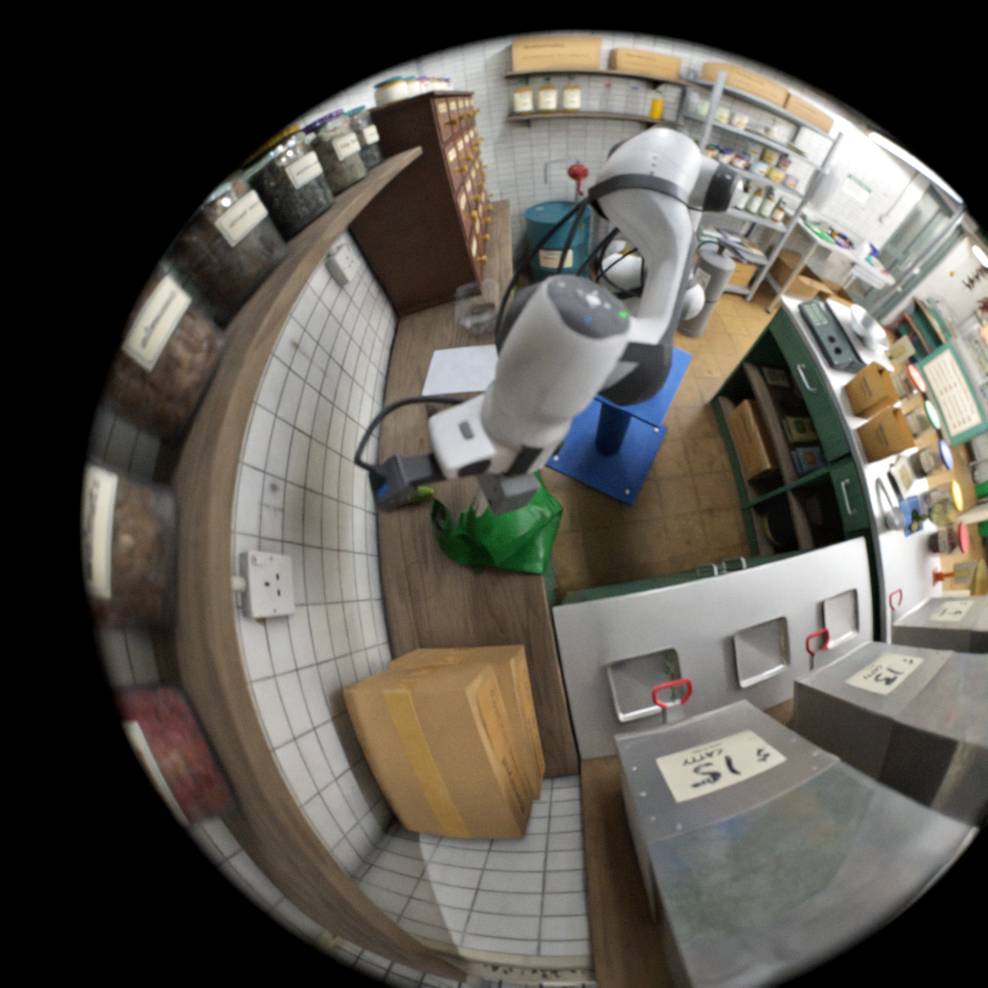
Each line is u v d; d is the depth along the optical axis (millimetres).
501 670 459
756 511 1401
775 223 1011
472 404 269
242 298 108
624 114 475
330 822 201
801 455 1058
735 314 1739
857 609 630
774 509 1408
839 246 937
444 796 300
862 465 669
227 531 93
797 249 1389
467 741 320
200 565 73
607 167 173
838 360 681
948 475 1692
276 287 105
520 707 458
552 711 570
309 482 404
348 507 524
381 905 111
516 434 253
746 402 1276
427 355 687
